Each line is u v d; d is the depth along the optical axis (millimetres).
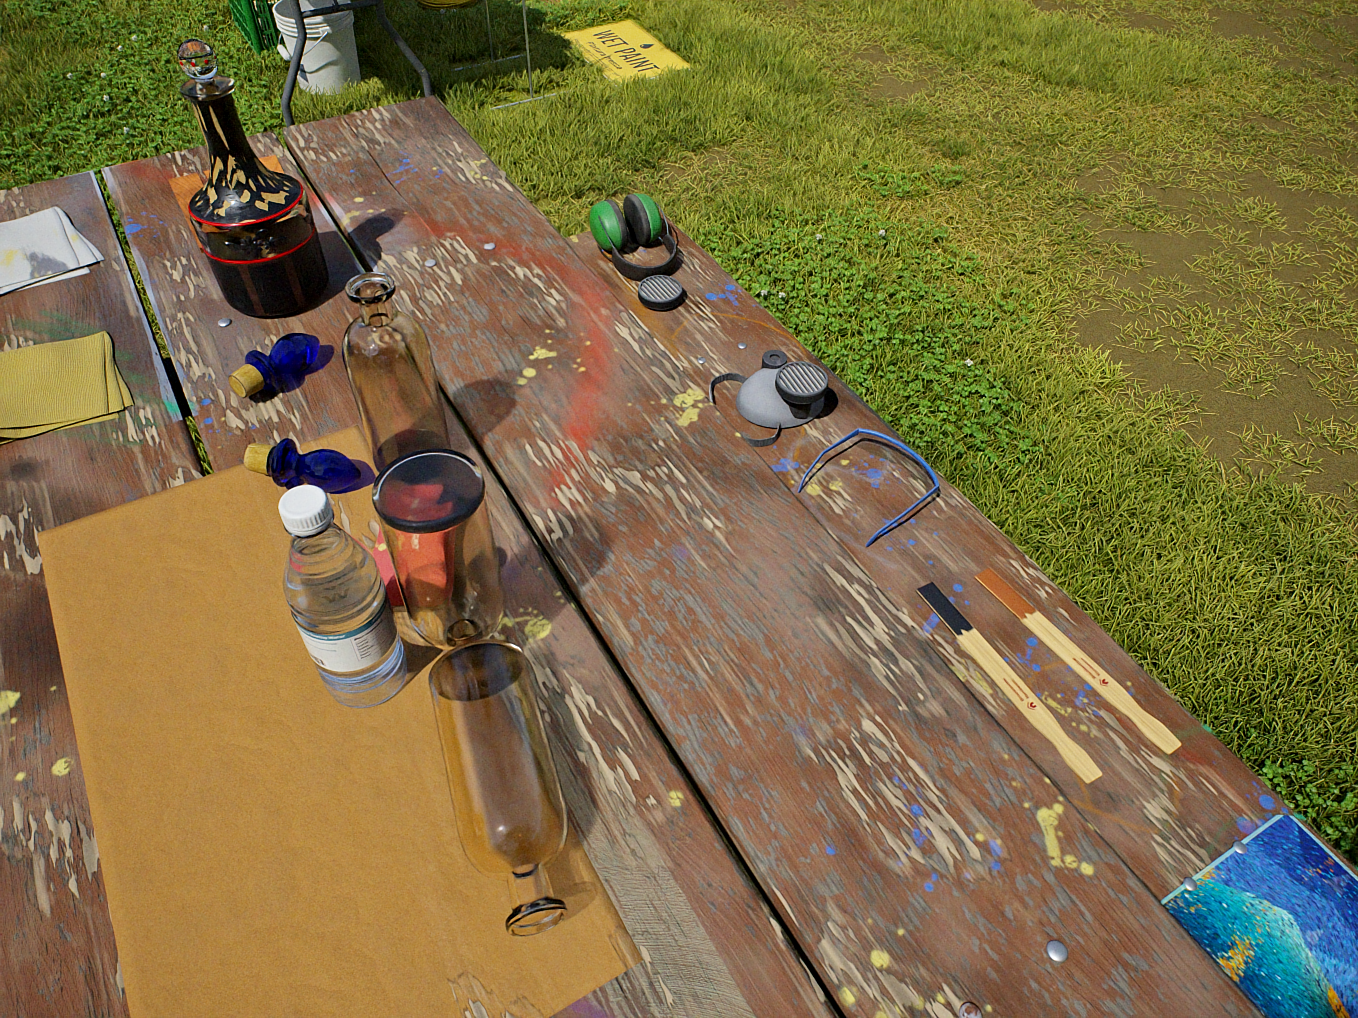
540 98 3082
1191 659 1684
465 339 1082
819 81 3230
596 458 960
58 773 724
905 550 1294
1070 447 2016
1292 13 3755
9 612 821
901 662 807
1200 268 2559
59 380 1007
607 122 2952
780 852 735
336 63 3052
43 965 634
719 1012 624
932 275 2464
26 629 810
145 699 768
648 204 1721
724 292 1678
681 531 899
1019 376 2193
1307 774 1574
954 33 3504
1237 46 3503
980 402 2119
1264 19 3709
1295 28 3656
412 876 678
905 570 1271
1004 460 1988
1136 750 1101
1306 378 2262
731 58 3249
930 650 816
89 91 3012
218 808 708
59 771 766
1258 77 3331
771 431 1444
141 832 695
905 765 744
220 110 964
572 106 3056
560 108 2998
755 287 2394
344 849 690
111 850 686
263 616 824
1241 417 2165
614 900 670
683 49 3370
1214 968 649
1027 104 3171
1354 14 3762
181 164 1325
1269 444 2107
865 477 1384
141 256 1177
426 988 630
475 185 1305
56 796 712
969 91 3210
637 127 2948
